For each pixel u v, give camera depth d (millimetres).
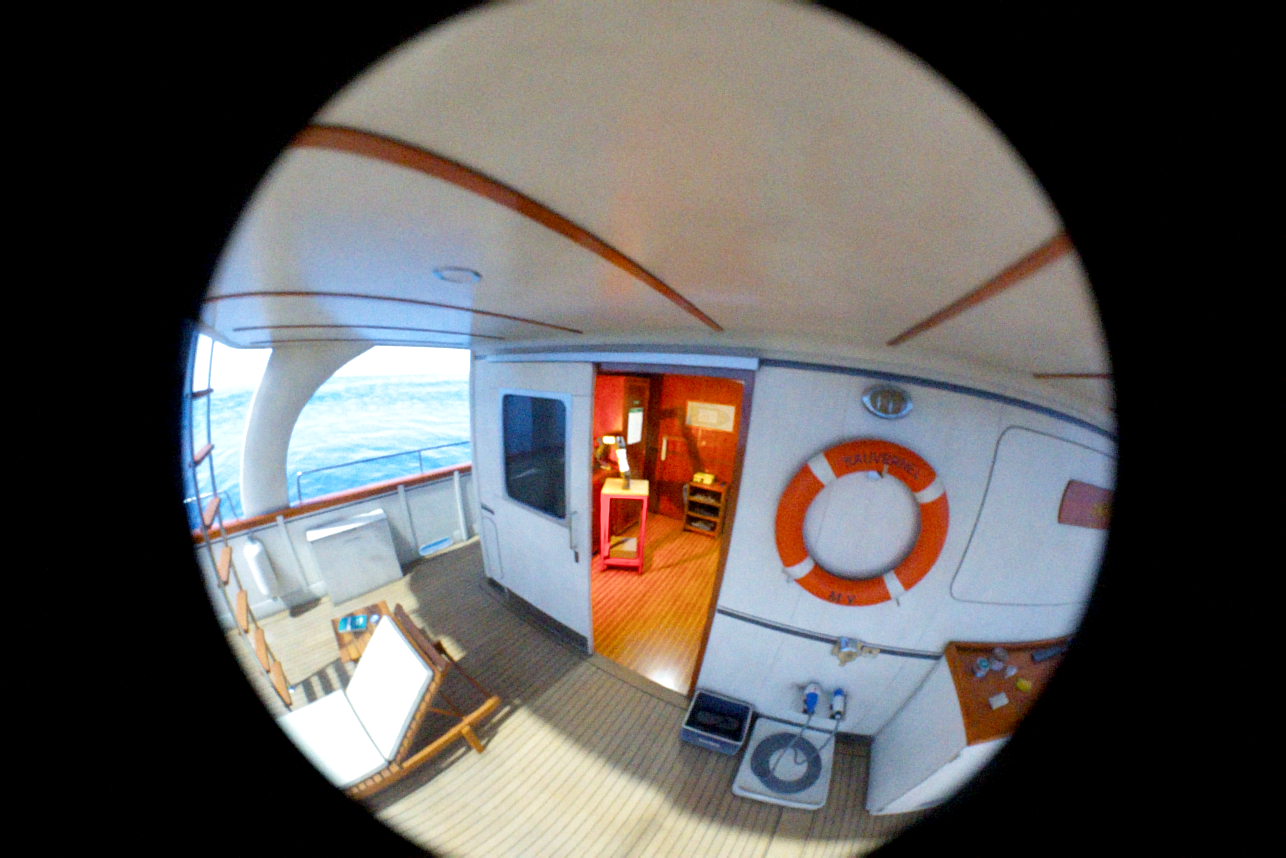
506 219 323
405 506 2314
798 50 70
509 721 1179
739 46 80
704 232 359
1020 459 618
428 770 706
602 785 900
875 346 852
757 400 1108
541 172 230
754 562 1201
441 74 78
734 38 73
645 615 2238
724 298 673
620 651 1848
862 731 984
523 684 1457
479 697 1281
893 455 812
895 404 832
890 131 110
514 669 1556
